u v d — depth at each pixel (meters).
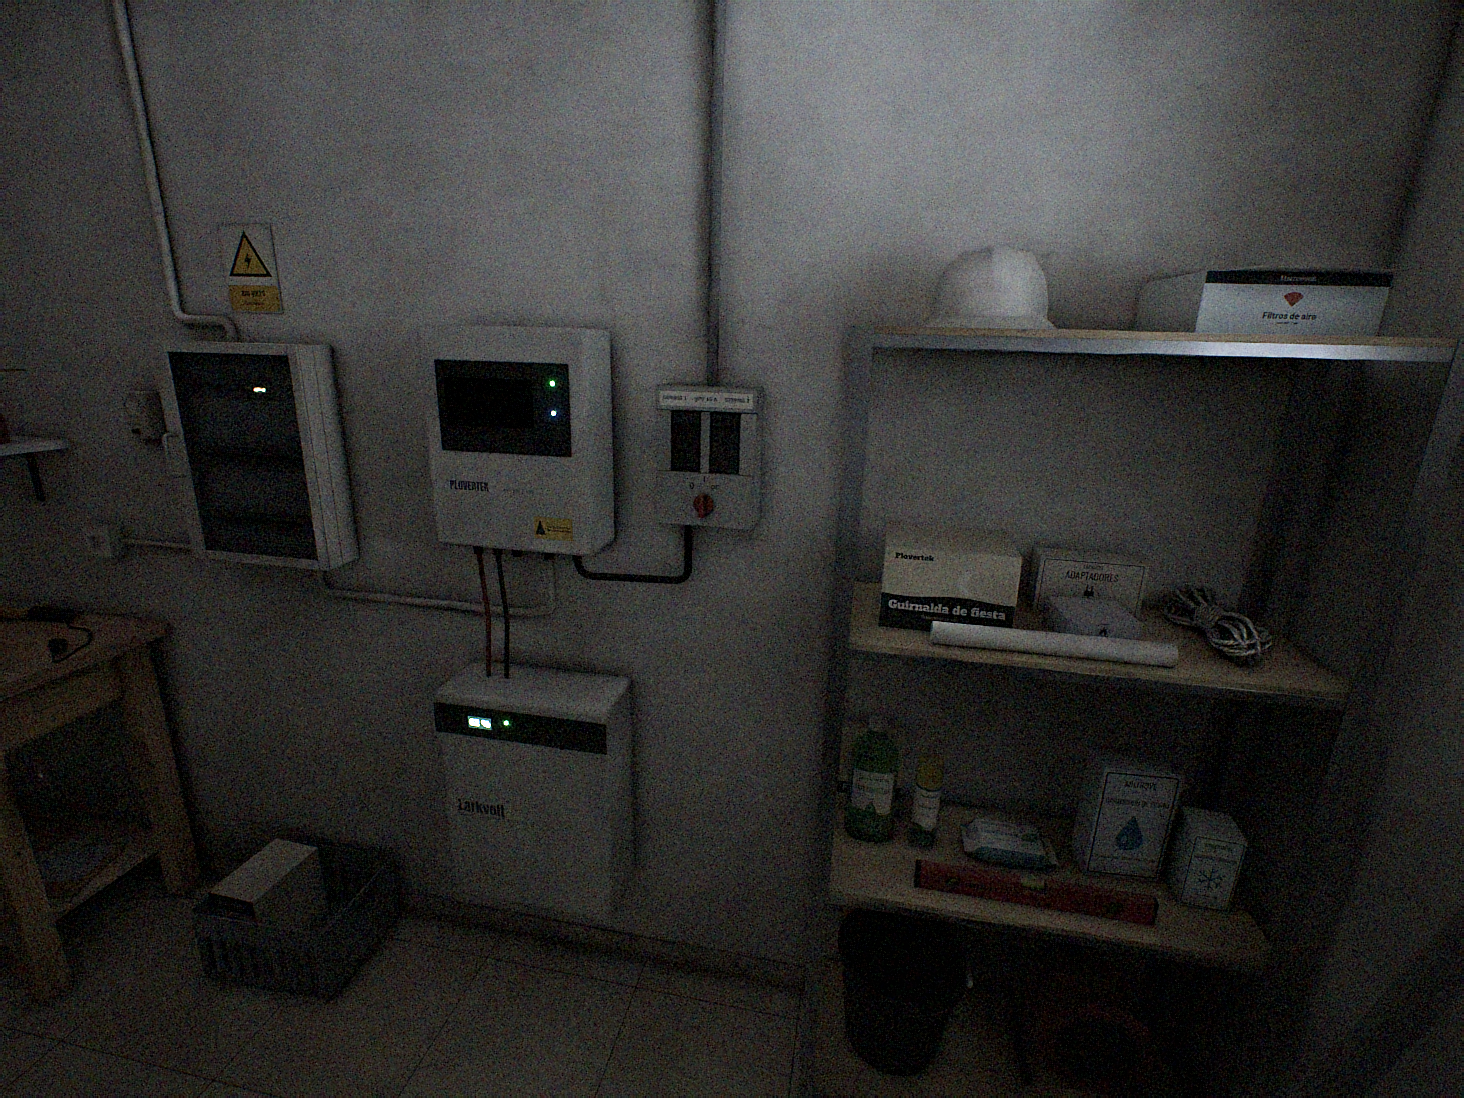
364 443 1.713
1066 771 1.594
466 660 1.831
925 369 1.416
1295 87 1.180
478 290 1.551
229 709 2.042
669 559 1.640
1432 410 1.104
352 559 1.778
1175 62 1.202
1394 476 1.172
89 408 1.844
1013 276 1.109
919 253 1.360
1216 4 1.170
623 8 1.343
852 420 1.121
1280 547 1.351
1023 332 1.042
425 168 1.500
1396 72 1.150
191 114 1.568
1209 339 0.998
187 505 1.727
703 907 1.903
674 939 1.954
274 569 1.871
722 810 1.805
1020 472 1.435
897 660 1.223
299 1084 1.626
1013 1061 1.605
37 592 2.062
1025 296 1.113
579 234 1.476
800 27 1.295
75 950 1.960
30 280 1.770
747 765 1.753
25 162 1.682
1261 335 0.984
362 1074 1.652
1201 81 1.202
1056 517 1.446
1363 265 1.229
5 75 1.630
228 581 1.912
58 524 1.974
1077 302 1.331
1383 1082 1.094
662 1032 1.774
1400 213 1.199
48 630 1.910
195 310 1.703
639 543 1.644
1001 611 1.247
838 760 1.295
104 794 2.249
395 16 1.427
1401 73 1.149
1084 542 1.449
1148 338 1.012
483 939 2.035
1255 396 1.316
